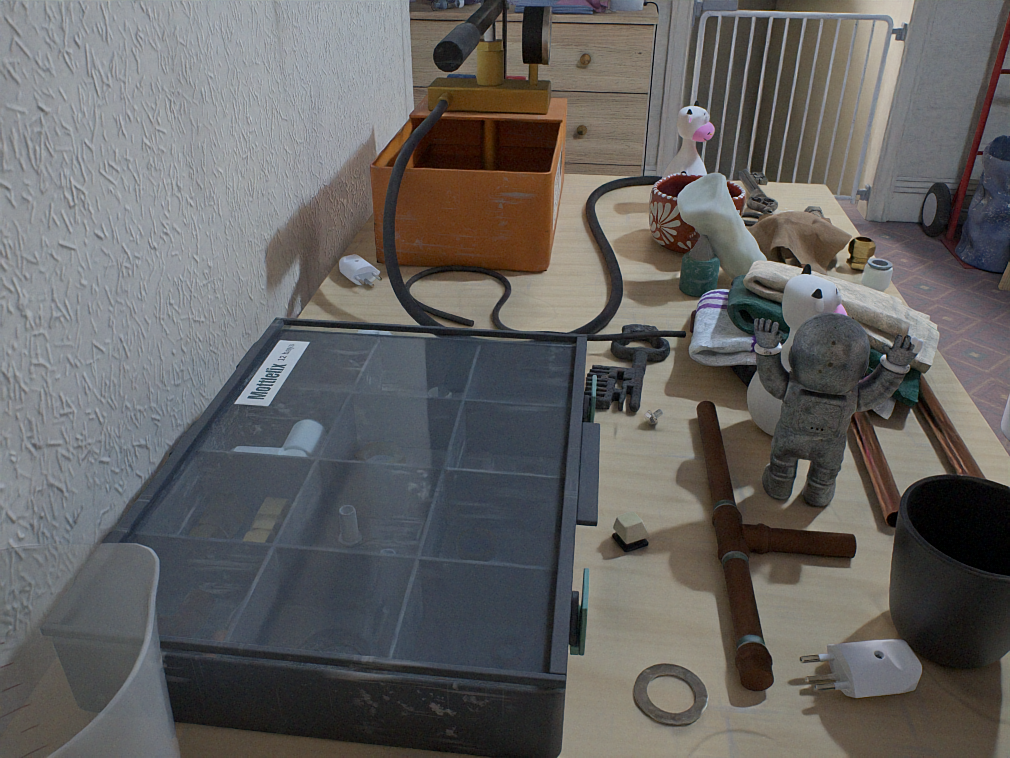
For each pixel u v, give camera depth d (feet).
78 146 1.684
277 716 1.372
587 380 2.351
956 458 2.015
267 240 2.709
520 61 9.042
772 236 3.101
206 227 2.273
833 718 1.434
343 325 2.247
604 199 3.731
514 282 2.968
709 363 2.307
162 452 2.109
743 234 2.843
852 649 1.479
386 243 2.684
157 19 1.950
